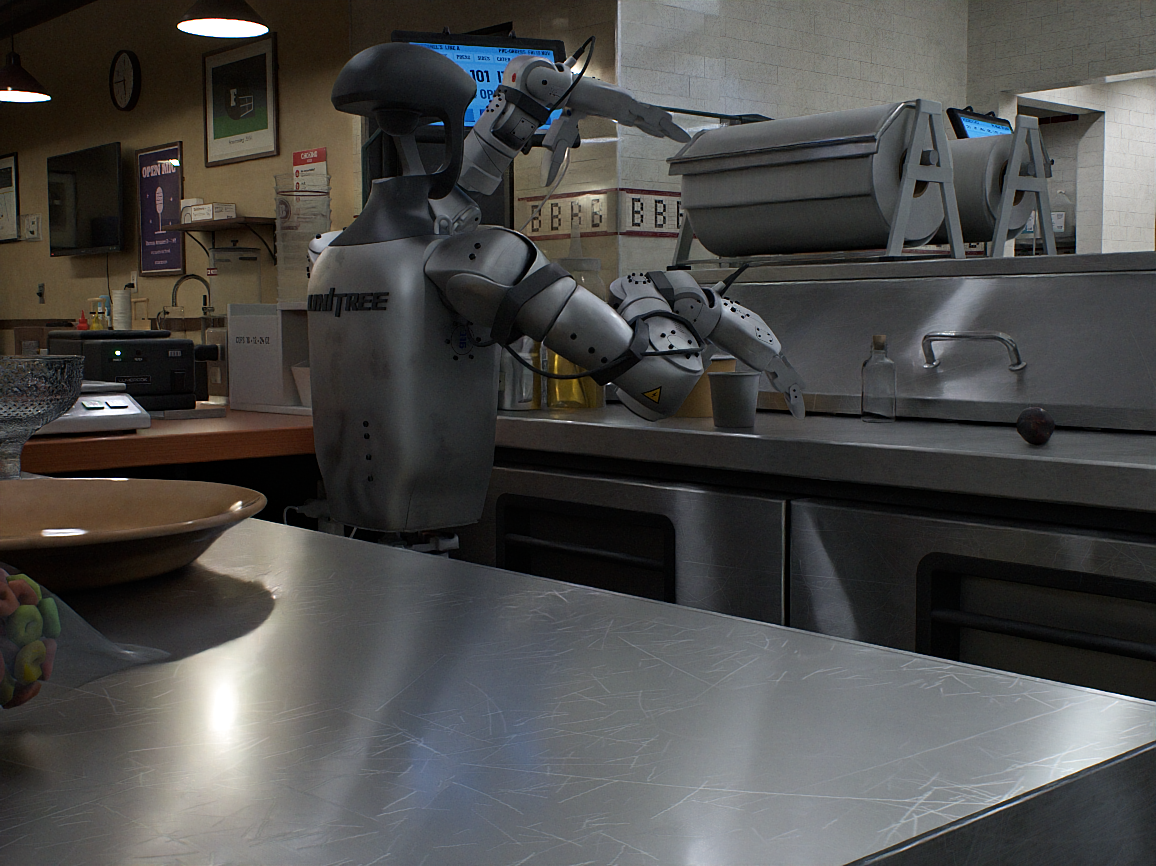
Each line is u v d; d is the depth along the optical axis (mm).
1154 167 7809
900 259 2047
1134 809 438
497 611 650
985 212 2255
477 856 354
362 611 652
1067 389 1564
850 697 500
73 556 665
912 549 1373
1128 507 1193
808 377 1842
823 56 5945
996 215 2266
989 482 1291
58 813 386
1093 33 6140
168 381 2294
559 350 1351
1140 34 5985
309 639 595
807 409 1804
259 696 505
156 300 7611
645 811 385
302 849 359
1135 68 6009
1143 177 7737
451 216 1672
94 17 7996
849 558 1430
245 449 1946
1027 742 446
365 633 606
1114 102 7495
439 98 1416
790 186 2165
